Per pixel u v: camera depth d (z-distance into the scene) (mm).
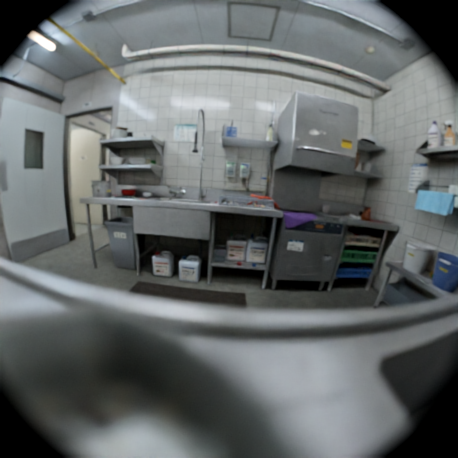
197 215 1446
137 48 1364
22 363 57
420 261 942
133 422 76
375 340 160
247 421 55
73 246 2169
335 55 1237
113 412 79
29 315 66
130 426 73
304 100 1155
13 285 177
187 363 79
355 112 1141
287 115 1385
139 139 1562
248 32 1180
